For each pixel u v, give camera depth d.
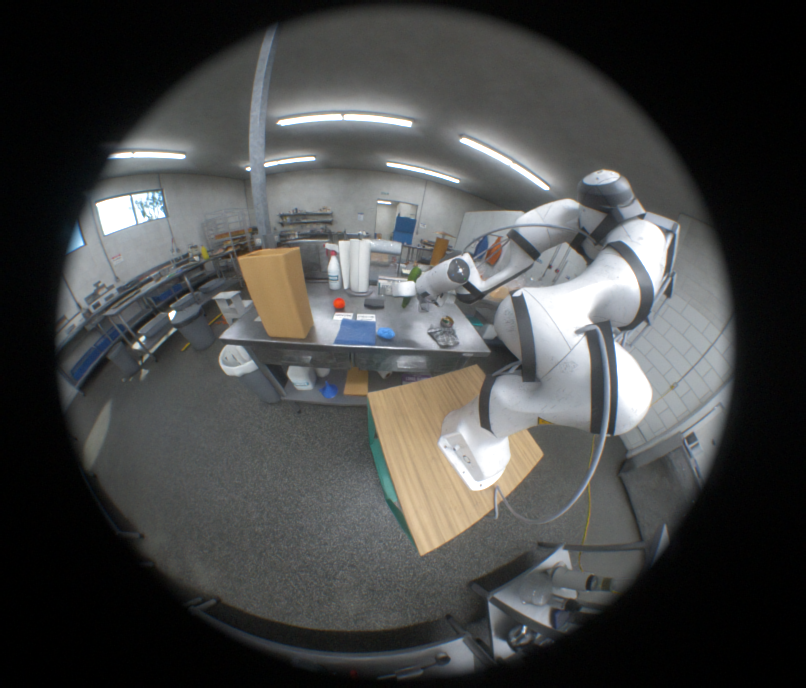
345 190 4.046
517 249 0.290
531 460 0.299
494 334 1.663
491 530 0.551
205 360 1.131
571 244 0.211
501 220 3.097
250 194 3.308
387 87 0.599
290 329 0.465
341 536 0.509
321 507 0.614
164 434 0.465
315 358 0.569
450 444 0.328
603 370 0.081
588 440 0.983
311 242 0.795
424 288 0.457
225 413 0.850
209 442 0.641
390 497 0.644
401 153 2.417
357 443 0.974
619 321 0.099
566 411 0.117
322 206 4.195
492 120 0.828
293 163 2.669
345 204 4.391
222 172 1.787
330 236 5.126
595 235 0.134
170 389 0.738
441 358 0.631
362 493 0.728
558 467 0.828
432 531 0.188
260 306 0.389
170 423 0.553
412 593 0.274
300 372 0.813
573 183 1.184
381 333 0.551
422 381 0.486
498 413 0.212
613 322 0.109
